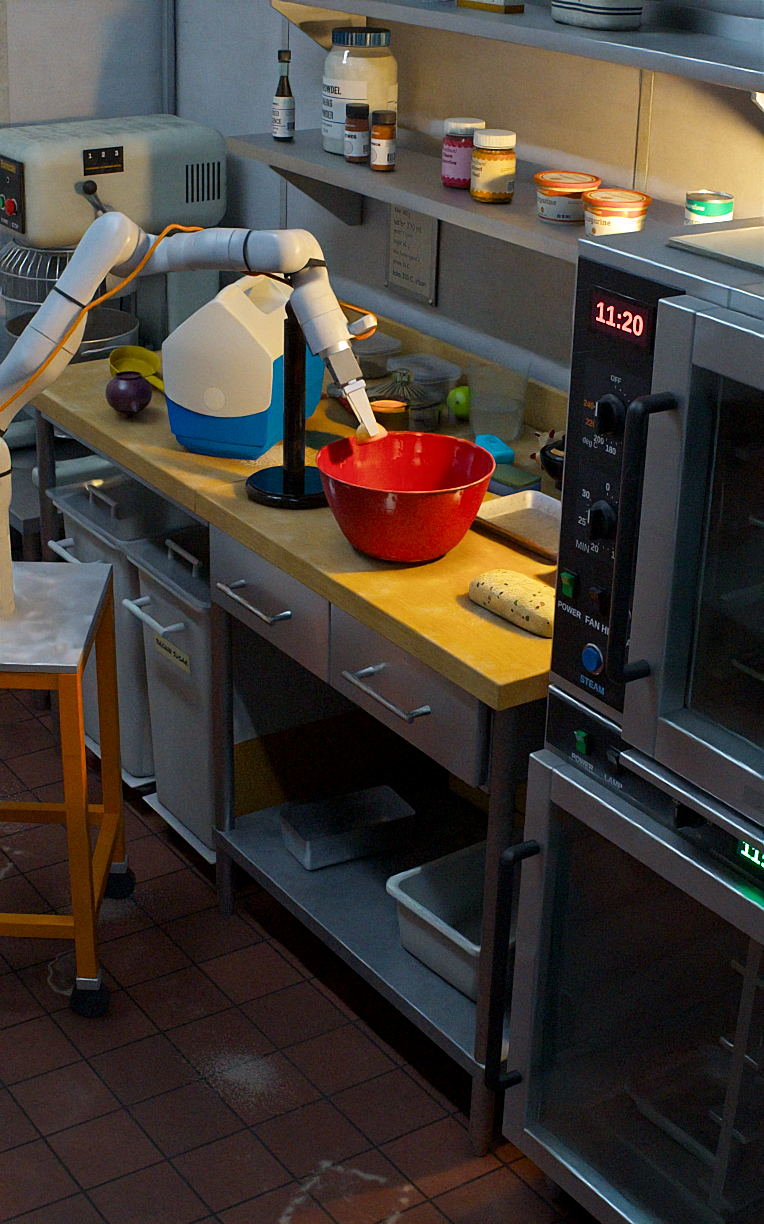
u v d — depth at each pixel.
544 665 2.537
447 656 2.572
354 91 3.531
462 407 3.475
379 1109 2.994
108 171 4.017
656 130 3.089
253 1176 2.829
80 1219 2.718
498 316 3.583
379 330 3.857
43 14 4.283
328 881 3.276
